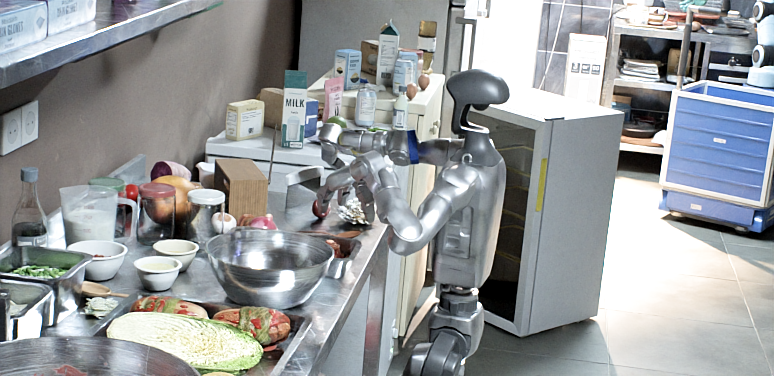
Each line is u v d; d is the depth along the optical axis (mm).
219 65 4177
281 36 5048
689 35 6457
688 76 7775
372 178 2667
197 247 2724
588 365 4687
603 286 5566
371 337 3396
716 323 5238
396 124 4263
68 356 1991
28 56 1819
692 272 5867
